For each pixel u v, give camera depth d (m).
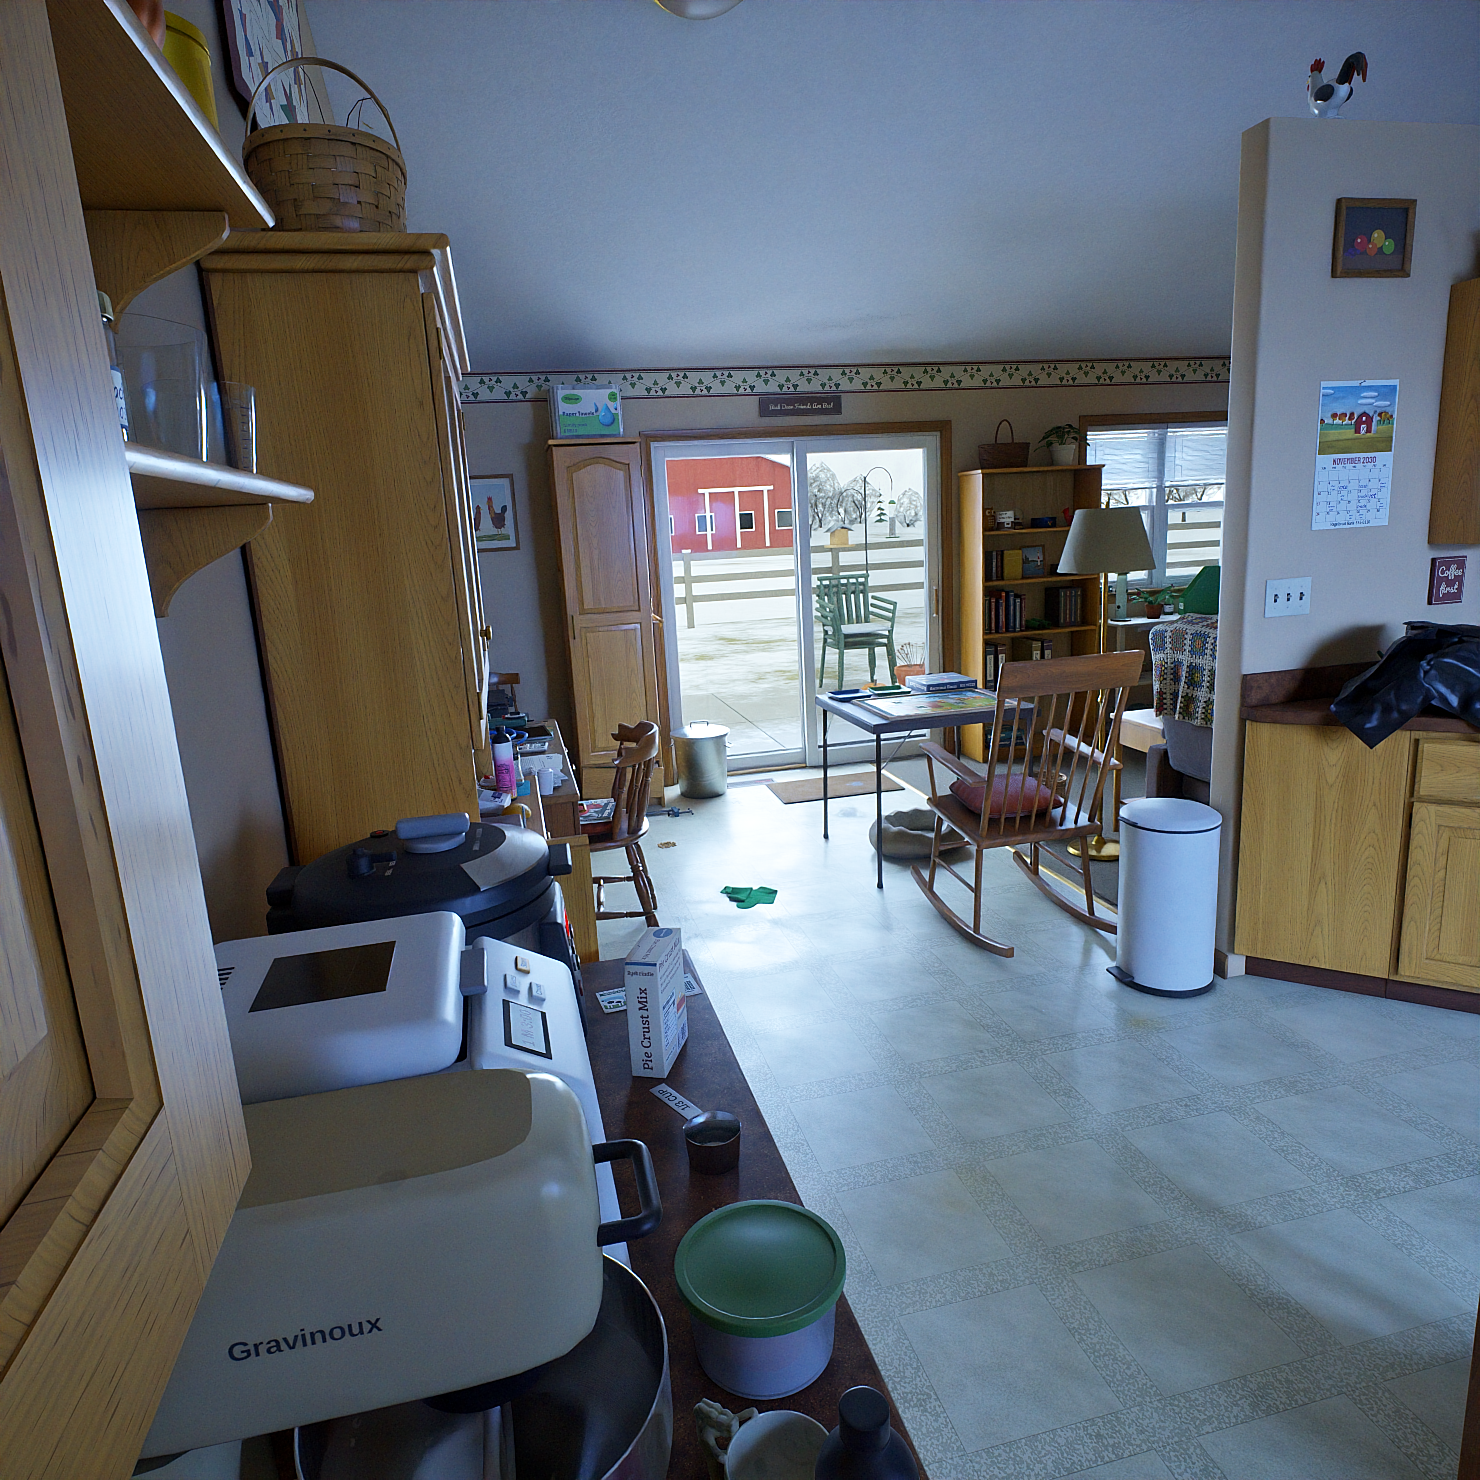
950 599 6.172
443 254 1.569
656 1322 0.581
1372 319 2.881
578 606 5.202
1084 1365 1.802
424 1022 0.715
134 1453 0.183
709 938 3.751
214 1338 0.440
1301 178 2.744
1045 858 4.399
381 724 1.689
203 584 1.382
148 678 0.230
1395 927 2.912
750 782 5.991
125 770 0.212
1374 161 2.786
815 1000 3.223
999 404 6.017
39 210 0.198
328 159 1.537
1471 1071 2.633
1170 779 4.045
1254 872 3.086
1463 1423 1.650
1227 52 3.670
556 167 3.823
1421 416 2.984
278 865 1.633
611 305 4.833
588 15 3.152
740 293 4.873
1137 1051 2.818
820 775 6.032
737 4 3.149
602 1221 0.770
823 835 4.847
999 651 6.010
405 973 0.794
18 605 0.183
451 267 1.657
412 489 1.629
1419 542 3.070
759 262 4.630
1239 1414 1.689
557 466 5.034
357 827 1.712
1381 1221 2.114
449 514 1.659
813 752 6.194
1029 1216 2.188
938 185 4.231
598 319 4.944
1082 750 3.613
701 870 4.493
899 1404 1.745
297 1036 0.701
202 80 1.005
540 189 3.936
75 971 0.196
